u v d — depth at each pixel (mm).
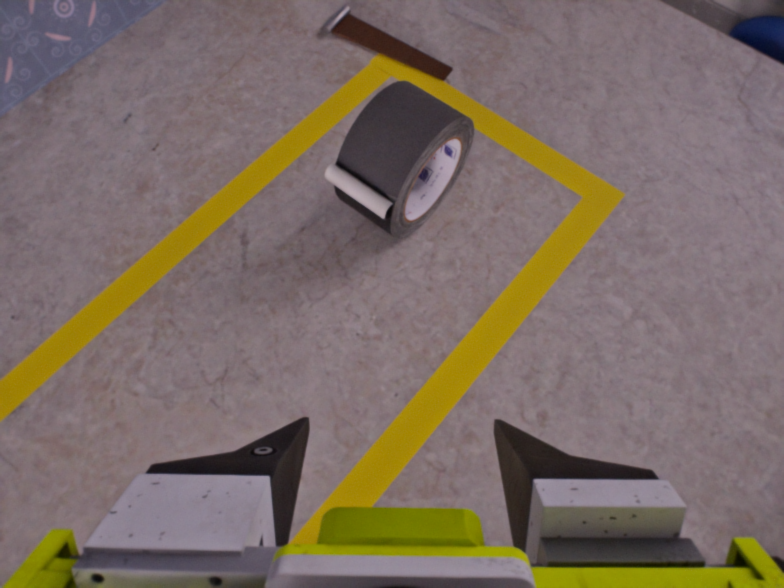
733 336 451
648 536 139
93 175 514
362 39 580
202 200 503
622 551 135
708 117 545
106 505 397
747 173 517
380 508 118
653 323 456
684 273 474
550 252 482
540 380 436
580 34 590
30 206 500
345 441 416
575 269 476
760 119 544
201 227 491
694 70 570
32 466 408
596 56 577
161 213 497
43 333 450
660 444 416
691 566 132
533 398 430
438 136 394
